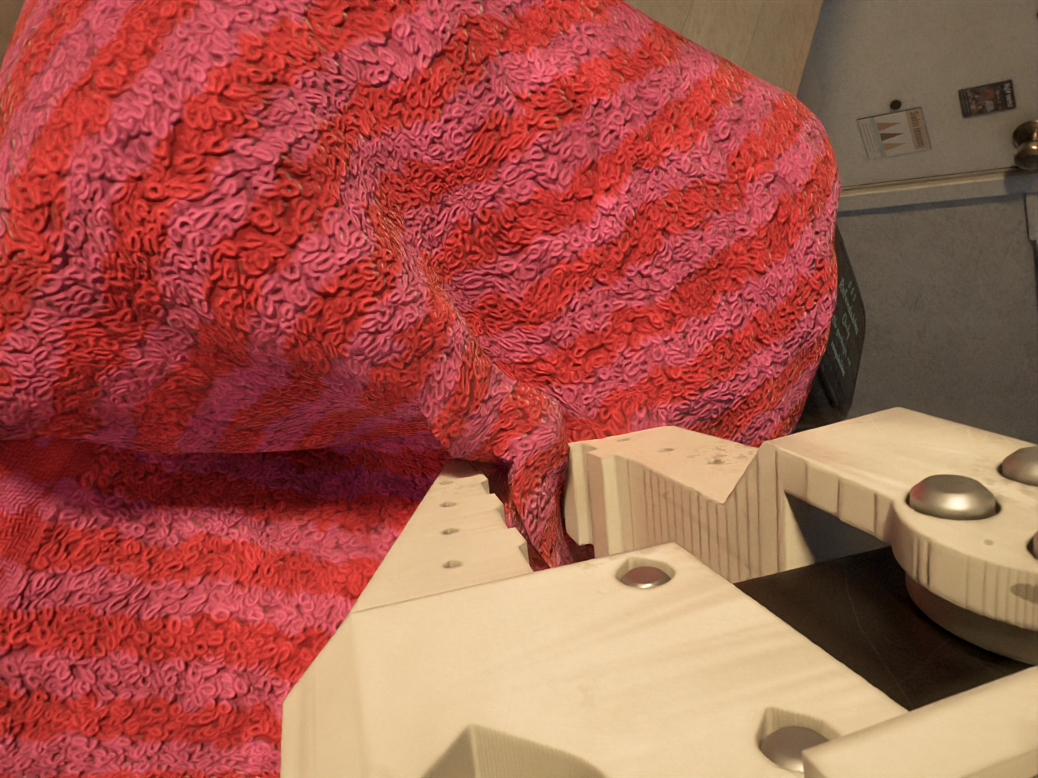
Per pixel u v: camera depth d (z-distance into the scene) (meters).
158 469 0.117
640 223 0.116
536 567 0.118
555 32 0.112
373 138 0.098
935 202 1.598
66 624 0.104
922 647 0.056
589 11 0.116
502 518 0.101
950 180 1.533
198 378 0.097
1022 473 0.063
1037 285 1.691
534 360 0.119
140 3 0.086
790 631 0.053
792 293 0.125
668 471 0.102
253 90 0.085
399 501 0.130
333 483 0.133
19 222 0.082
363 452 0.133
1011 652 0.053
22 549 0.102
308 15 0.092
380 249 0.094
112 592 0.108
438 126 0.103
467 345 0.104
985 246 1.650
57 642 0.103
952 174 1.531
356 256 0.091
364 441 0.130
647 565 0.064
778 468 0.076
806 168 0.128
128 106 0.081
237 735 0.111
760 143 0.124
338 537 0.128
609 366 0.119
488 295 0.114
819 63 1.425
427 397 0.101
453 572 0.081
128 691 0.106
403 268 0.097
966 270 1.724
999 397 2.056
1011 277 1.697
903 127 1.475
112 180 0.081
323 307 0.090
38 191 0.081
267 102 0.086
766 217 0.123
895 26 1.320
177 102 0.082
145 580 0.111
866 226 1.715
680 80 0.120
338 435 0.118
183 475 0.119
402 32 0.099
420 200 0.104
